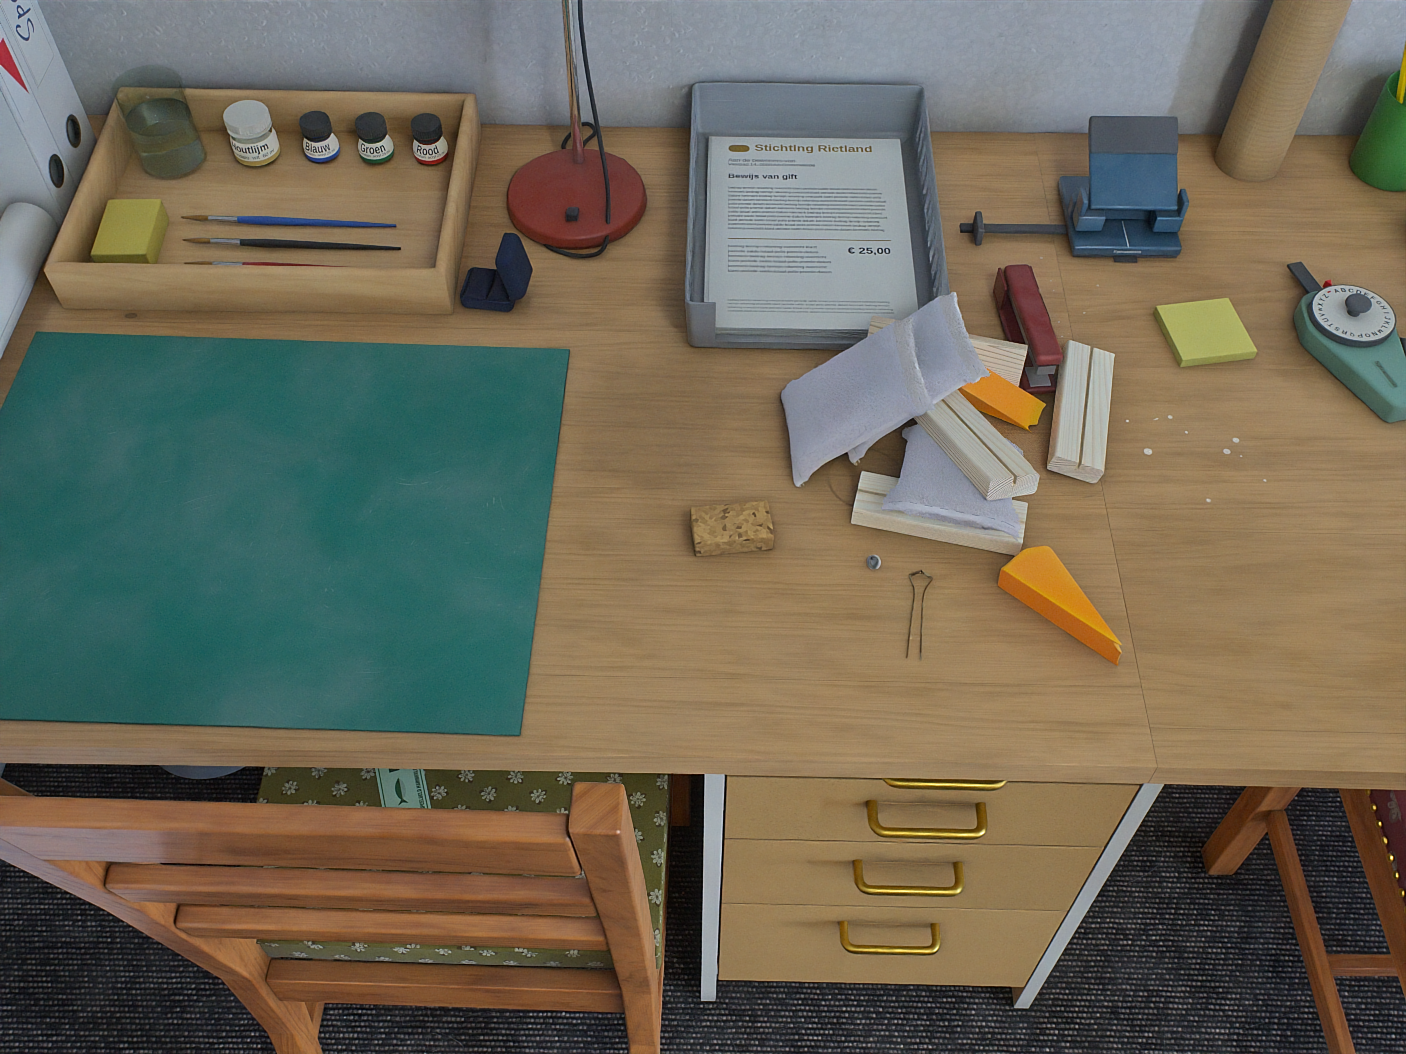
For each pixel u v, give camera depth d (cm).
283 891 96.0
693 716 112.4
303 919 109.0
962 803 127.4
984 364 131.6
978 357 122.2
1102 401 130.1
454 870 86.0
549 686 114.0
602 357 136.3
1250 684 114.6
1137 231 145.3
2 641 116.0
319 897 96.7
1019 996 170.8
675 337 138.0
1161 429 131.1
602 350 136.9
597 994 131.6
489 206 149.5
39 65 139.3
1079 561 121.9
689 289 135.4
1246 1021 173.0
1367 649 116.7
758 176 150.5
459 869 85.7
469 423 130.7
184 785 191.1
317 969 132.2
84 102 157.1
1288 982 176.0
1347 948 178.6
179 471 127.0
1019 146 156.0
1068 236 147.2
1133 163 142.6
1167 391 134.0
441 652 115.6
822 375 127.4
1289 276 143.6
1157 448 129.7
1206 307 139.4
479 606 118.3
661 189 151.4
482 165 153.5
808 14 146.2
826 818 130.6
